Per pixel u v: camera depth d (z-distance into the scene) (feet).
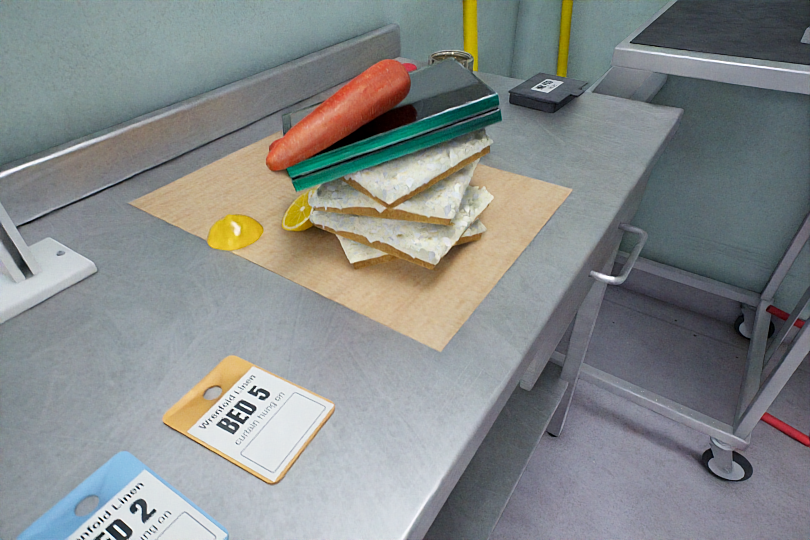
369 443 1.134
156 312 1.475
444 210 1.459
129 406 1.222
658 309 5.542
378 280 1.571
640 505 3.877
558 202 1.916
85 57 1.908
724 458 3.860
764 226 4.683
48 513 1.018
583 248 1.692
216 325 1.430
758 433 4.351
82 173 1.939
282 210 1.896
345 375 1.284
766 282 4.939
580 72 4.851
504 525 3.768
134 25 2.012
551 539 3.689
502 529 3.746
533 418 3.616
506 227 1.790
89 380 1.285
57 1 1.781
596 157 2.205
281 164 1.318
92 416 1.202
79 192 1.954
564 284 1.549
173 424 1.171
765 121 4.255
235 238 1.702
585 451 4.227
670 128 2.429
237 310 1.477
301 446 1.120
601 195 1.956
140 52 2.065
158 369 1.309
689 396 4.649
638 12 4.339
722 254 5.025
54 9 1.782
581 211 1.869
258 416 1.182
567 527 3.754
